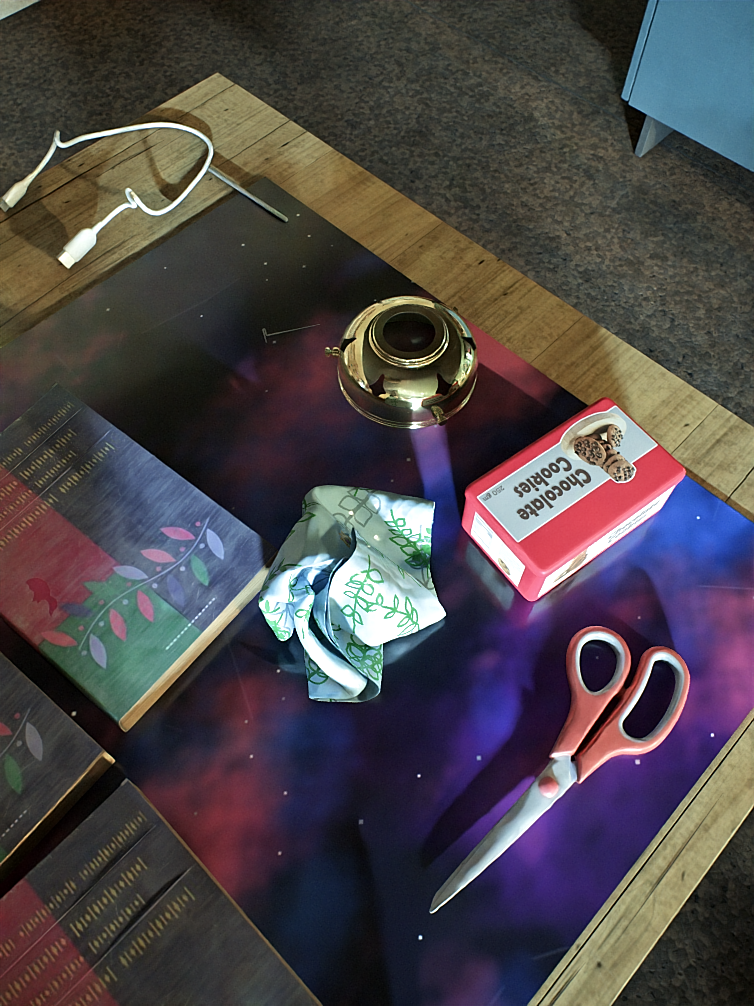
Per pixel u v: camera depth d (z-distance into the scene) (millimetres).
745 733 498
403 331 651
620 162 1855
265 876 458
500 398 618
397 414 589
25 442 572
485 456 593
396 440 600
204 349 642
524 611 535
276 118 783
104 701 484
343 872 459
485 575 547
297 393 621
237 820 472
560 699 506
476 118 1932
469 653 521
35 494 552
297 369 632
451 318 603
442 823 471
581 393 623
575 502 518
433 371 579
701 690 509
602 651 521
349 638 507
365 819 472
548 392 621
